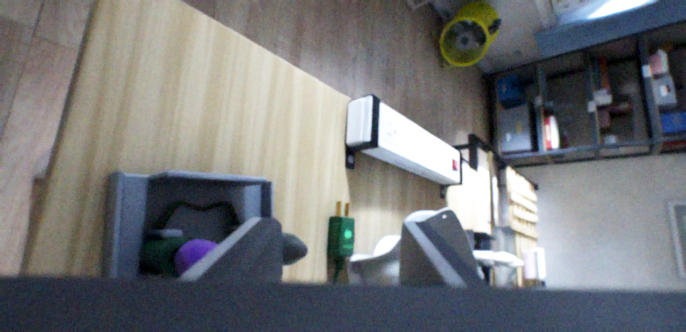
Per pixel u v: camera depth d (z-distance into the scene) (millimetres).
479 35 2380
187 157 223
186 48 230
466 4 2522
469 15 2300
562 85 3364
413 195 471
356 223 361
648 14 2328
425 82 2295
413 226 87
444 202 555
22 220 669
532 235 2847
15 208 663
